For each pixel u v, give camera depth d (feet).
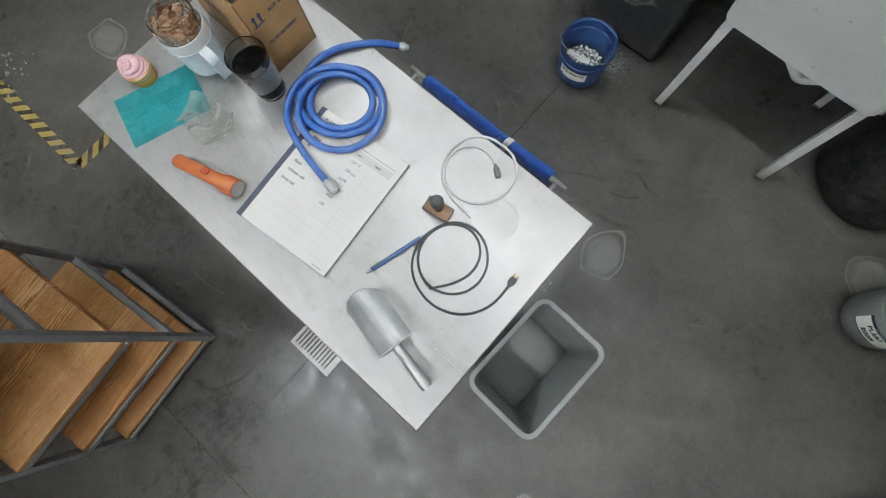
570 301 5.721
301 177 2.990
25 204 6.233
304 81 3.080
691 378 5.494
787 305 5.619
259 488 5.428
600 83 6.277
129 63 3.031
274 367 5.694
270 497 5.404
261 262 2.920
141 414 5.433
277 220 2.939
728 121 6.105
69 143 6.387
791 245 5.758
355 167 2.990
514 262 2.862
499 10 6.551
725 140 6.056
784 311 5.606
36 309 4.342
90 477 5.520
